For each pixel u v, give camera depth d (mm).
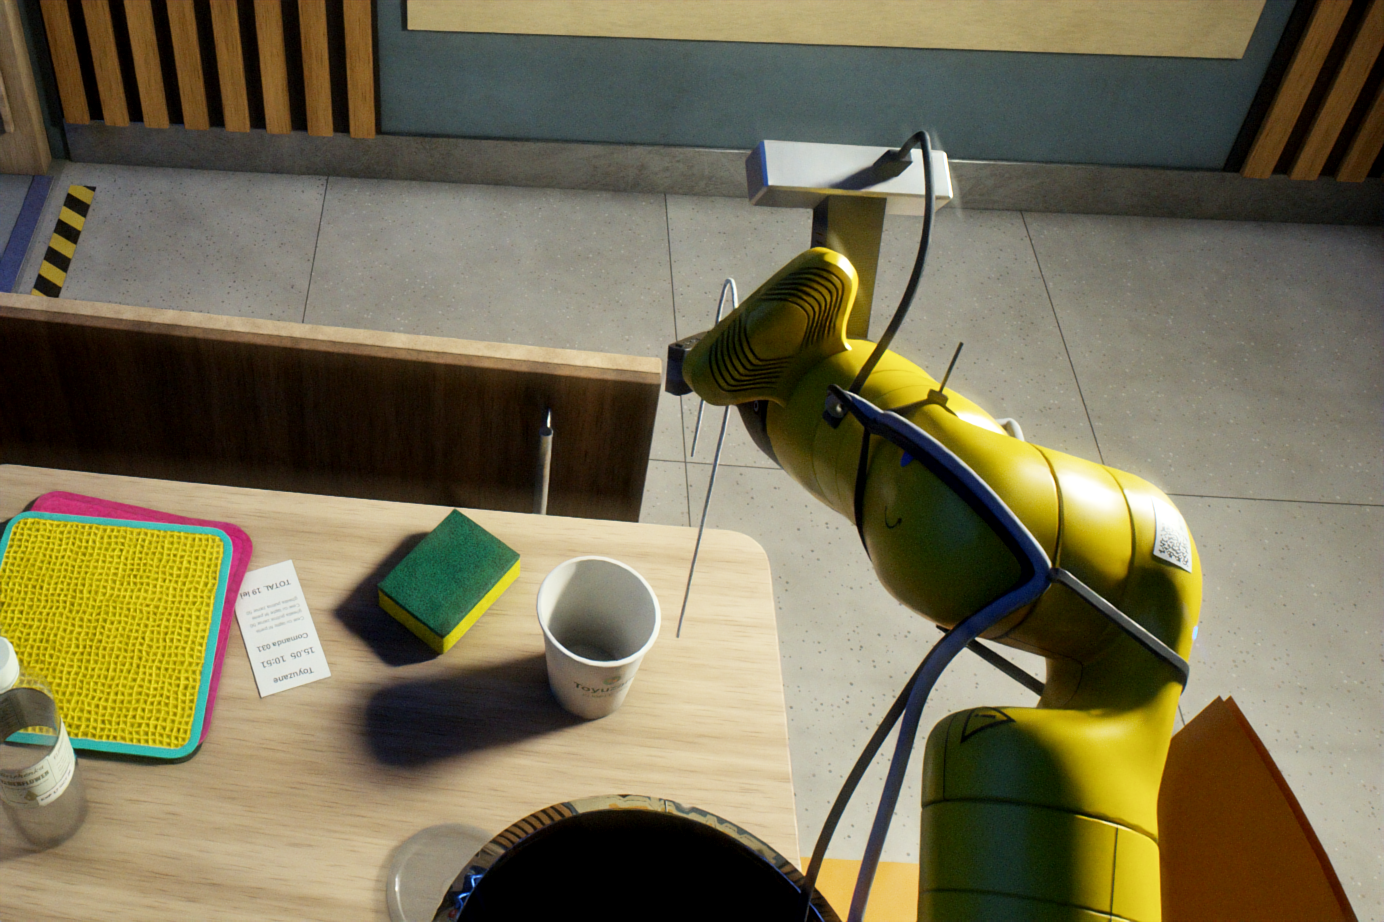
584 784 1047
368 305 2395
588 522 1221
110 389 1410
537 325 2328
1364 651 1757
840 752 1744
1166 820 1032
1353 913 864
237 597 1196
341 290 2426
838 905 1209
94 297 2464
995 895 407
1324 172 2258
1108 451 2034
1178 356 2149
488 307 2367
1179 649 443
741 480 2065
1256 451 2005
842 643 1855
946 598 467
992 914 405
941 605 470
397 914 988
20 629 1180
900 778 478
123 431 1450
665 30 2311
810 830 1674
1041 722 431
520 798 1044
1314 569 1853
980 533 459
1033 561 448
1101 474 480
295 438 1397
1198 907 992
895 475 504
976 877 414
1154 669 442
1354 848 1575
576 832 773
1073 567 456
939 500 472
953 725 448
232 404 1383
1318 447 1997
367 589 1191
